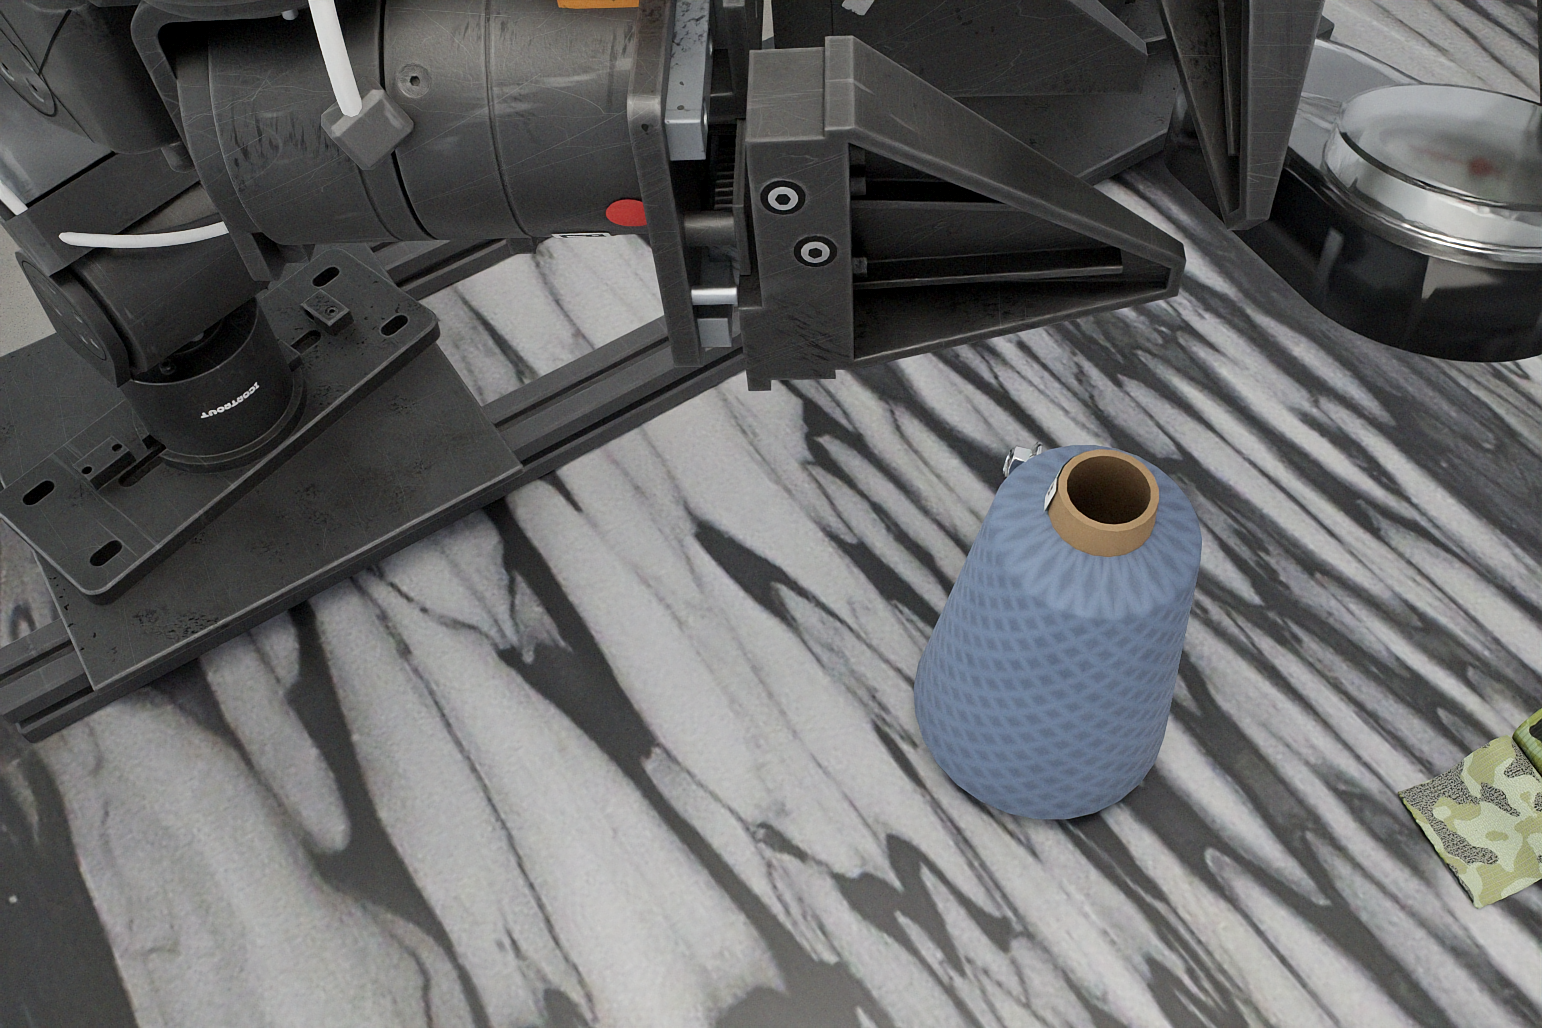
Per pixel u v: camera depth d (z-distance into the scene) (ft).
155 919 1.754
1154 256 0.959
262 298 2.119
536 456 2.087
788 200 0.844
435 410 2.038
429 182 0.951
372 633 1.973
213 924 1.750
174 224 1.613
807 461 2.124
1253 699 1.896
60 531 1.893
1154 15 2.449
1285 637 1.947
